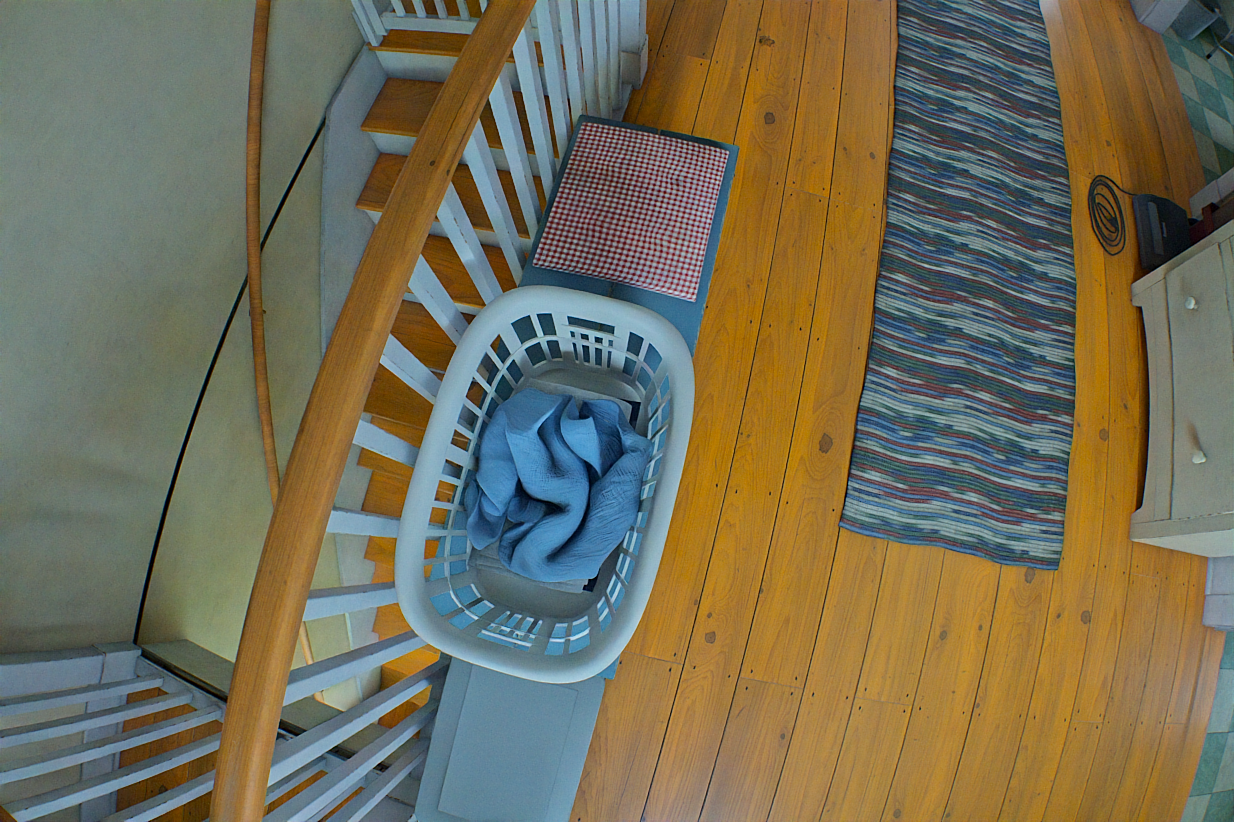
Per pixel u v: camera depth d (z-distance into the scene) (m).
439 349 2.455
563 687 1.155
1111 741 1.296
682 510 1.499
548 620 0.972
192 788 0.918
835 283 1.651
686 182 1.165
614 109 1.783
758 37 1.892
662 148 1.184
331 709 1.616
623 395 1.092
